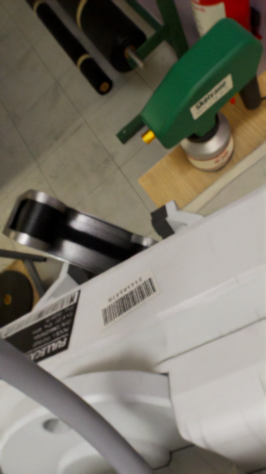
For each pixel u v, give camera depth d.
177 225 0.144
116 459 0.052
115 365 0.088
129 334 0.093
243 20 0.804
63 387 0.050
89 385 0.068
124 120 1.695
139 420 0.069
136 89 1.699
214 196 0.588
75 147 1.796
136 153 1.628
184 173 0.647
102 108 1.769
